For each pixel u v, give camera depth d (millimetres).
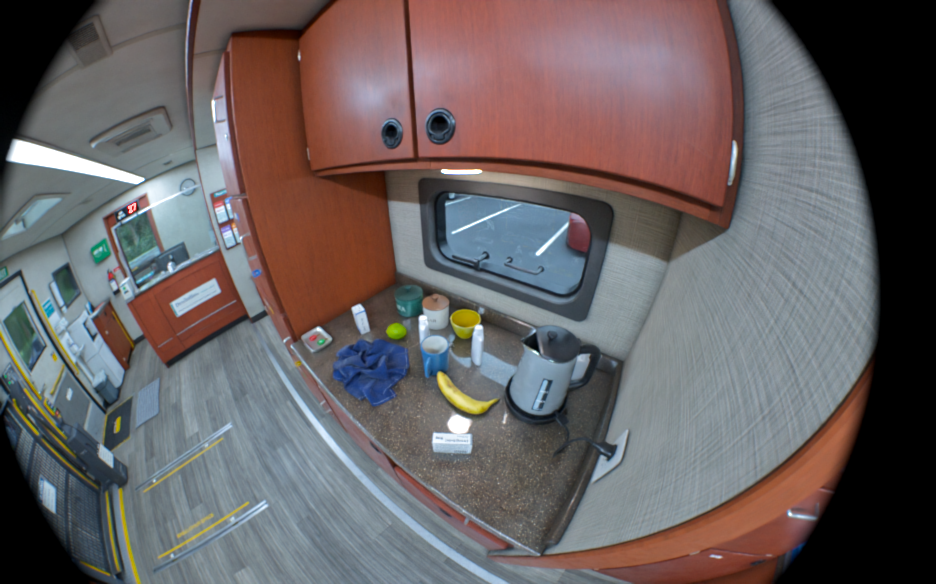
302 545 771
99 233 1241
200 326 2050
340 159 568
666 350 306
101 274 1390
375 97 403
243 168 542
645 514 127
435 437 503
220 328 2298
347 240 932
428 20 250
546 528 333
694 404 155
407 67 328
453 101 317
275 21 338
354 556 768
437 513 851
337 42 375
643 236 461
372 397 652
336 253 913
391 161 489
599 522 206
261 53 400
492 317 899
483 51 243
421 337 766
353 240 954
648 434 237
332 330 930
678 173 172
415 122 394
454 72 288
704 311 202
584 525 241
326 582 611
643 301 520
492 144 318
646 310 521
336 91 459
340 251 924
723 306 154
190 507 720
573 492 364
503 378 700
